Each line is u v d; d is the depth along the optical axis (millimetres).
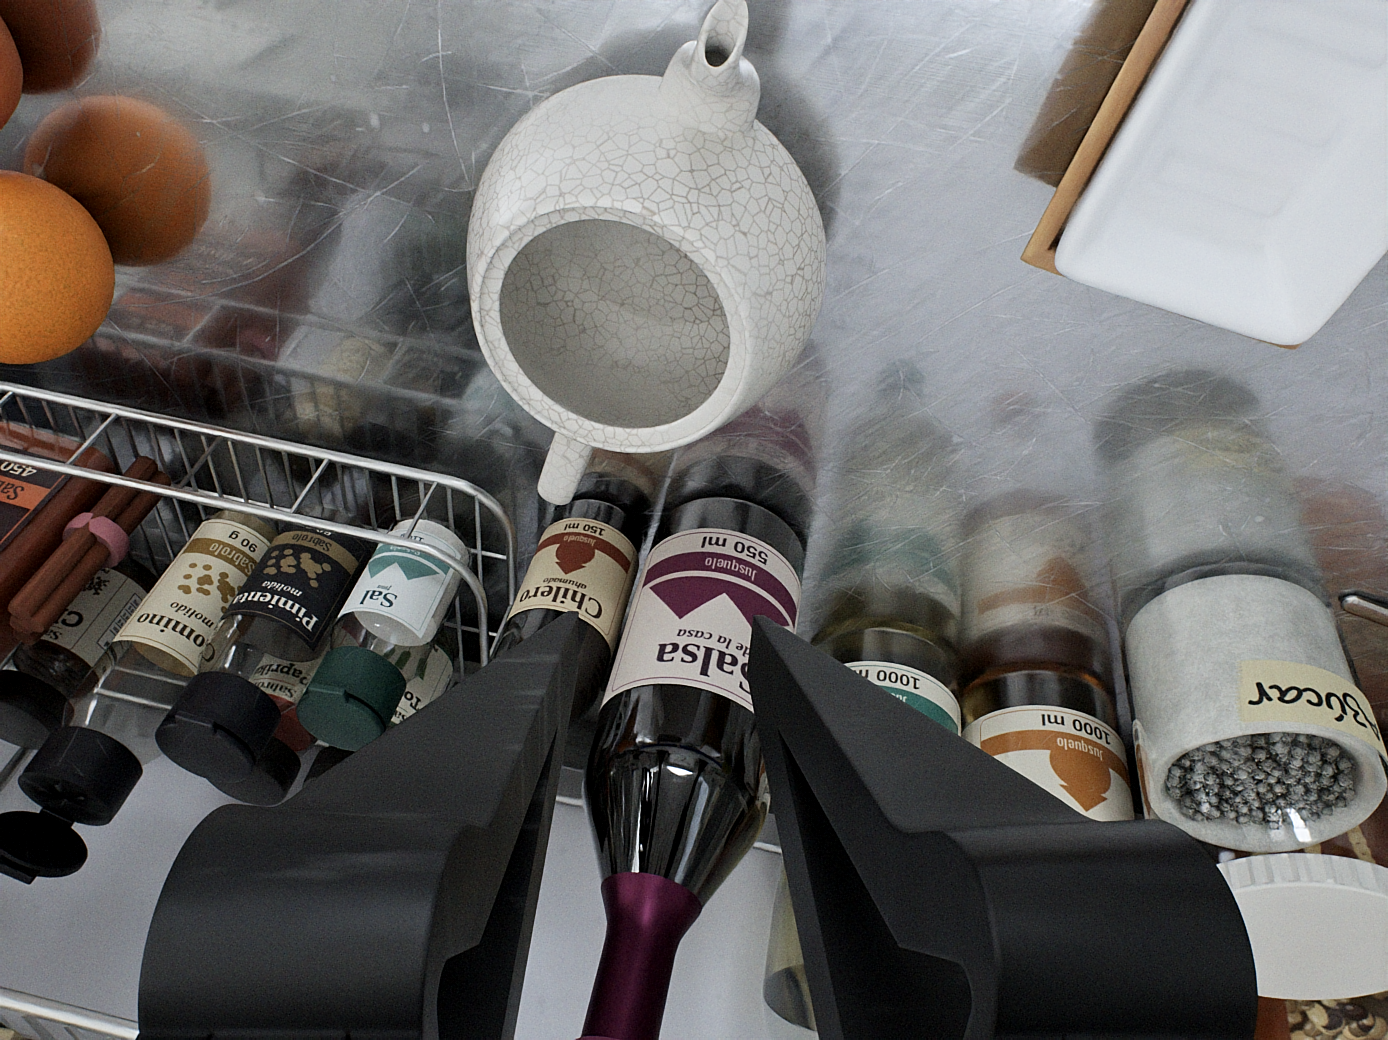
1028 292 383
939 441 439
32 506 467
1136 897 75
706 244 307
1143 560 462
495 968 109
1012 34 324
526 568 551
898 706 117
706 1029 488
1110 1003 73
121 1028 301
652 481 488
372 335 461
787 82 348
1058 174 351
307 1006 70
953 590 498
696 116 315
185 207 433
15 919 493
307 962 70
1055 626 501
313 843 75
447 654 542
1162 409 406
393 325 454
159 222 441
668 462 478
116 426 537
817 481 468
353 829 77
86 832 526
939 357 410
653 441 365
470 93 373
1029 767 480
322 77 380
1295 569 448
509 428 483
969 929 77
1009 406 420
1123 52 321
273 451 527
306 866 73
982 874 76
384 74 375
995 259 377
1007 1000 73
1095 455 428
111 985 476
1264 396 393
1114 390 405
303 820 78
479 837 85
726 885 539
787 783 127
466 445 496
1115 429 417
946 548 480
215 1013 70
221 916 71
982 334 399
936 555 485
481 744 104
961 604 504
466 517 532
